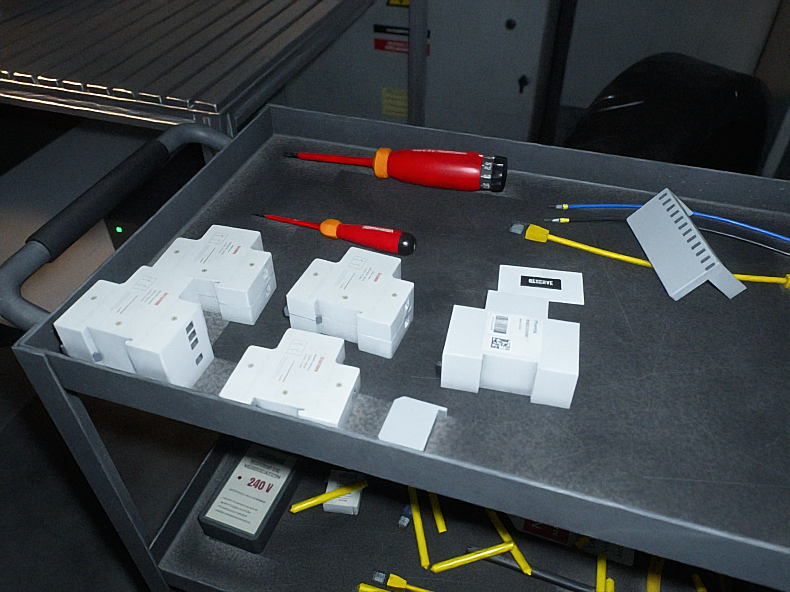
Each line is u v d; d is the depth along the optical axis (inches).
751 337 19.62
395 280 19.55
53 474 55.04
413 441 16.47
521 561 26.51
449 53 72.85
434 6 70.05
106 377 17.31
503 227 23.94
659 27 79.17
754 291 21.19
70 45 37.63
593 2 79.68
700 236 20.67
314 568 27.16
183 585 26.24
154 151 26.06
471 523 28.64
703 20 77.20
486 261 22.44
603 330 19.88
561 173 26.36
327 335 19.79
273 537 28.20
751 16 75.40
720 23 76.85
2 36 38.78
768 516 15.22
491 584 26.62
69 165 75.74
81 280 60.13
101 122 83.82
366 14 72.95
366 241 22.56
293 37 38.36
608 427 17.16
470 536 28.19
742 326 19.98
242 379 17.58
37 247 21.40
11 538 50.74
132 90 32.98
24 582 48.14
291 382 17.49
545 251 22.84
